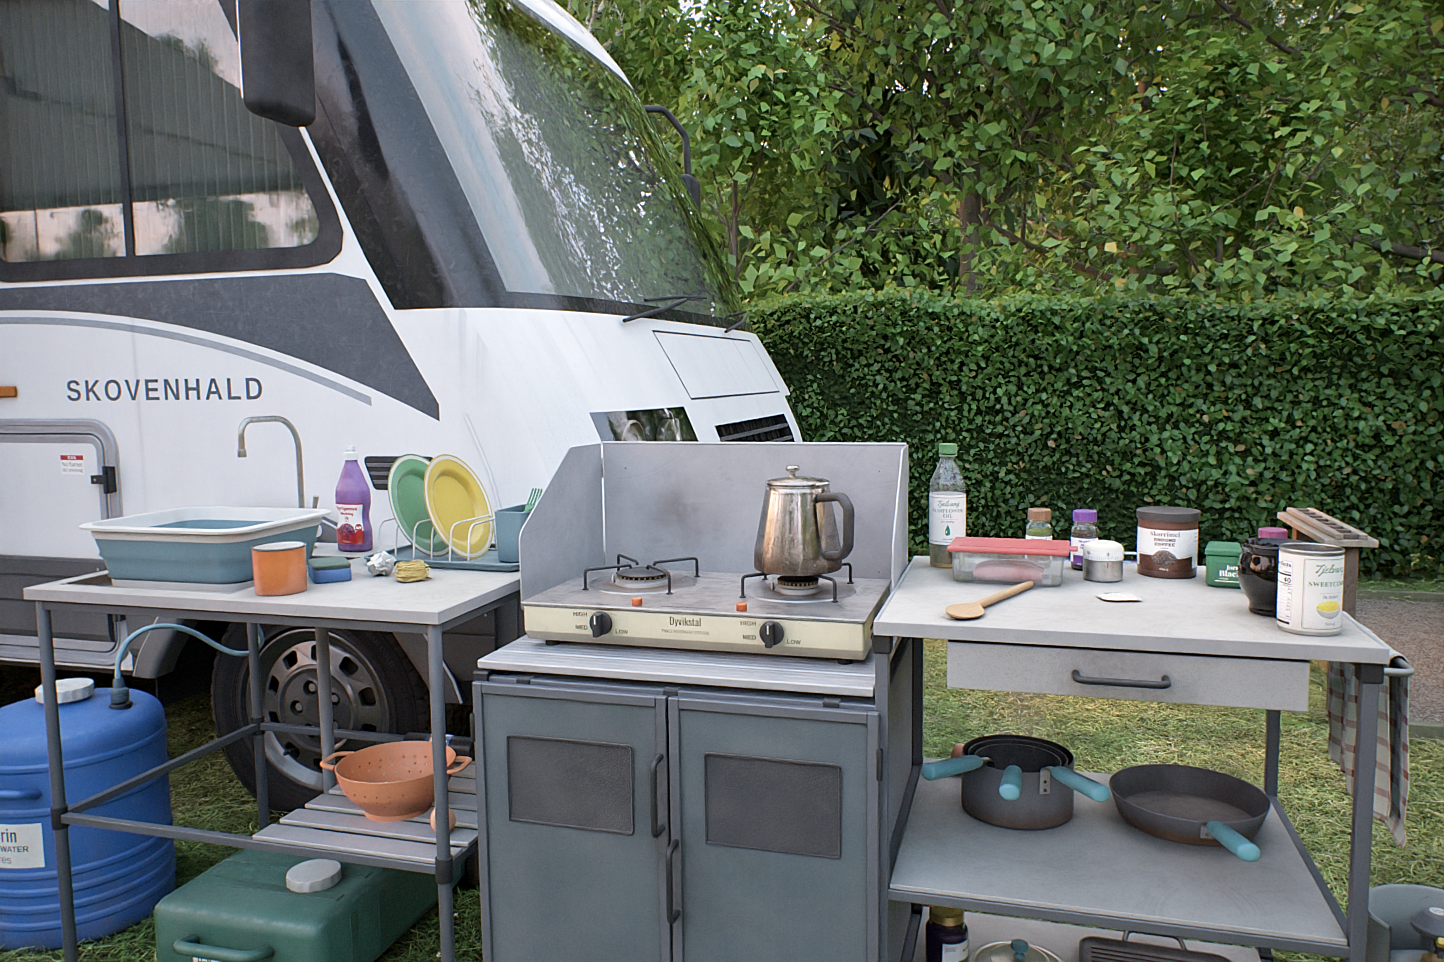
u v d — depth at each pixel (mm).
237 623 2680
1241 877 1501
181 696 2842
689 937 1579
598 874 1611
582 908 1625
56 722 1909
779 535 1707
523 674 1711
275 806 2694
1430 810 2692
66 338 2676
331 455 2486
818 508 1710
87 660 2750
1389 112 27259
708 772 1543
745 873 1541
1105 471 5672
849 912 1503
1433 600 5008
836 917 1509
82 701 2226
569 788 1611
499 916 1670
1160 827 1618
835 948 1514
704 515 2055
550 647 1725
